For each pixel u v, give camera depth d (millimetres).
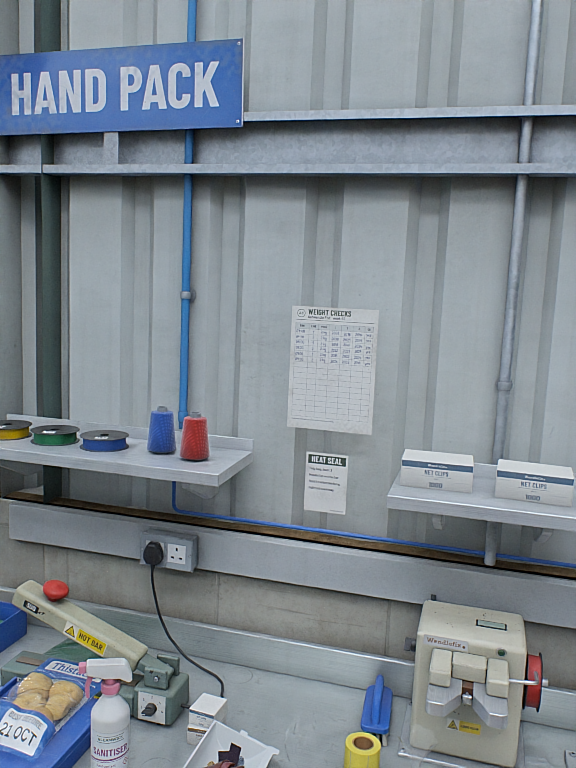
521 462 1521
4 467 1808
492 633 1470
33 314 2040
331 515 1800
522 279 1627
